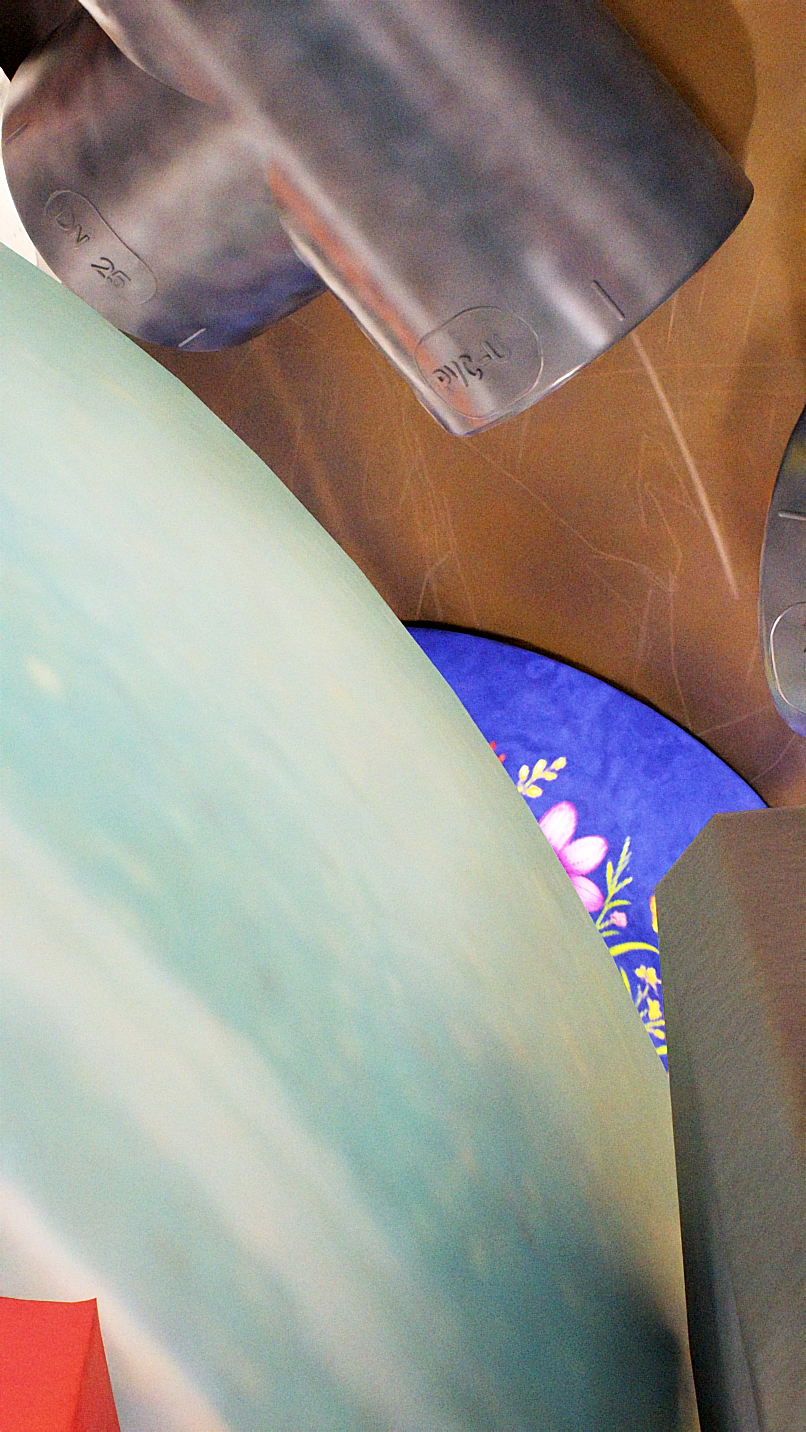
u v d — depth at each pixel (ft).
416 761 0.361
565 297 1.078
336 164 1.075
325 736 0.339
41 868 0.276
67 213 1.151
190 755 0.309
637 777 1.335
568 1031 0.353
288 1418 0.245
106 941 0.276
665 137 1.092
